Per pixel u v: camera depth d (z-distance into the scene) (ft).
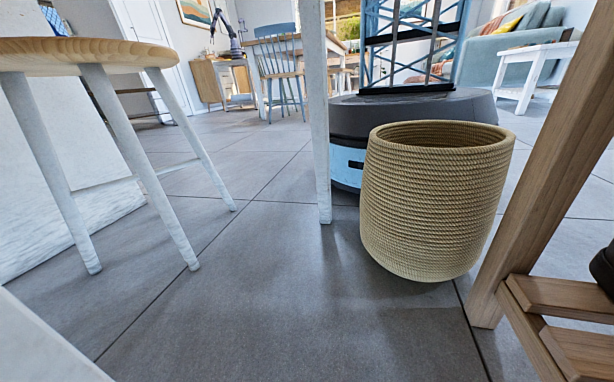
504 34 6.800
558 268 1.411
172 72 10.658
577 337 0.674
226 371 1.054
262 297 1.403
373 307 1.281
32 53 0.943
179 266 1.715
